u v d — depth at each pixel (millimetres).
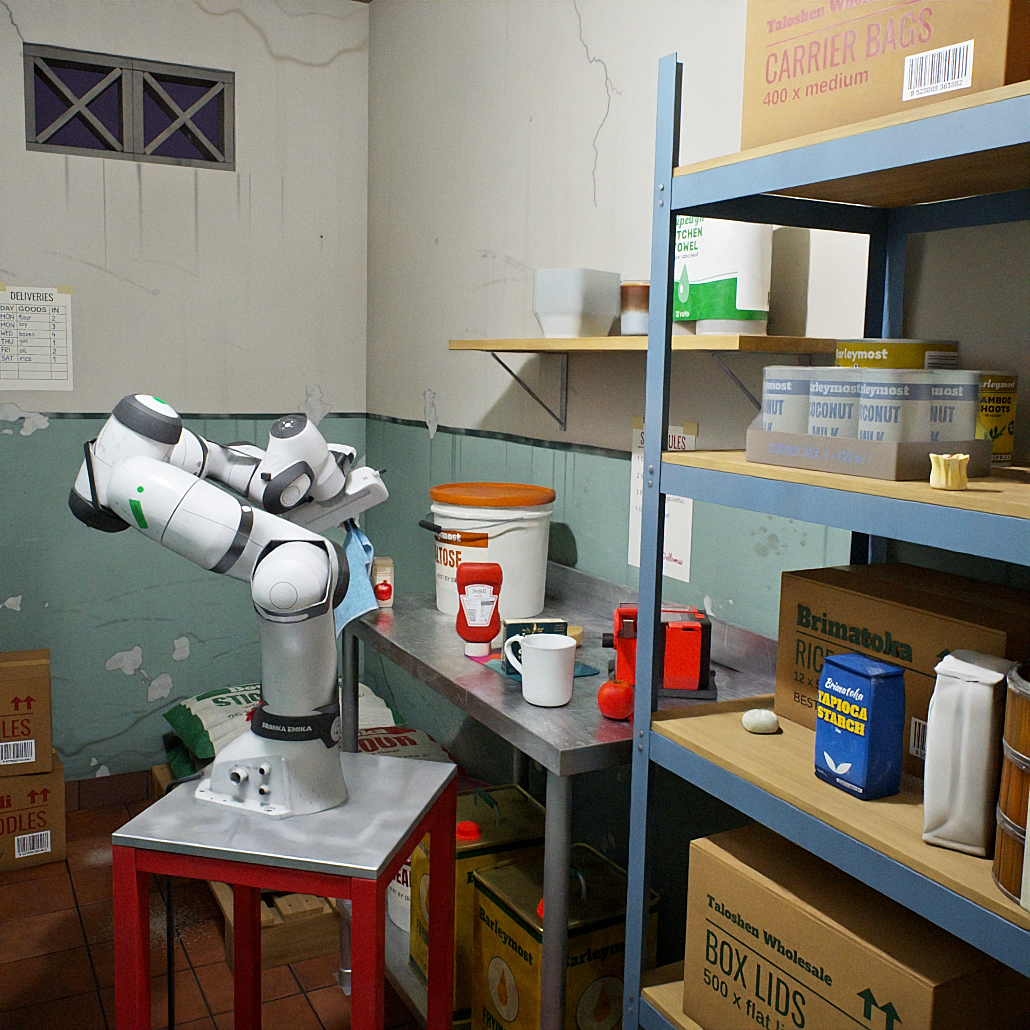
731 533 1973
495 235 2765
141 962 1511
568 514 2488
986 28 1023
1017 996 1168
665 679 1744
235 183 3374
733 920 1347
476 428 2902
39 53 3110
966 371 1153
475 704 1747
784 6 1225
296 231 3480
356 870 1408
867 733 1189
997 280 1459
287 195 3453
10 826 2959
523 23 2596
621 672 1769
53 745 3317
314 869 1421
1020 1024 1178
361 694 3335
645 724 1460
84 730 3354
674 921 2172
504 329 2738
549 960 1591
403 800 1620
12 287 3118
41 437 3201
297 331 3518
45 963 2530
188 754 3238
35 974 2484
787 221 1503
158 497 1521
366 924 1413
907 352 1360
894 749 1202
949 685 1069
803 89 1208
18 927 2684
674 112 1359
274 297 3471
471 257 2893
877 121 1071
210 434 3428
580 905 1766
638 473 2227
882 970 1147
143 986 1519
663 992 1489
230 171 3363
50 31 3090
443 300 3063
